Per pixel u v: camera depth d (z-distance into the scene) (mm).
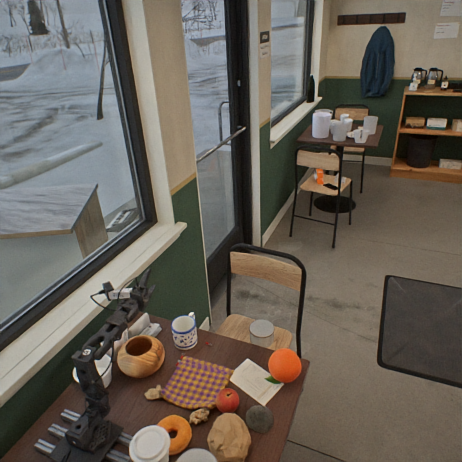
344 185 3141
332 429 1788
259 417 1061
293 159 3743
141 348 1274
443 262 2907
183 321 1324
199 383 1160
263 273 1717
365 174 4514
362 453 1686
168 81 1572
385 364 2095
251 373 1195
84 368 931
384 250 3085
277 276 1682
